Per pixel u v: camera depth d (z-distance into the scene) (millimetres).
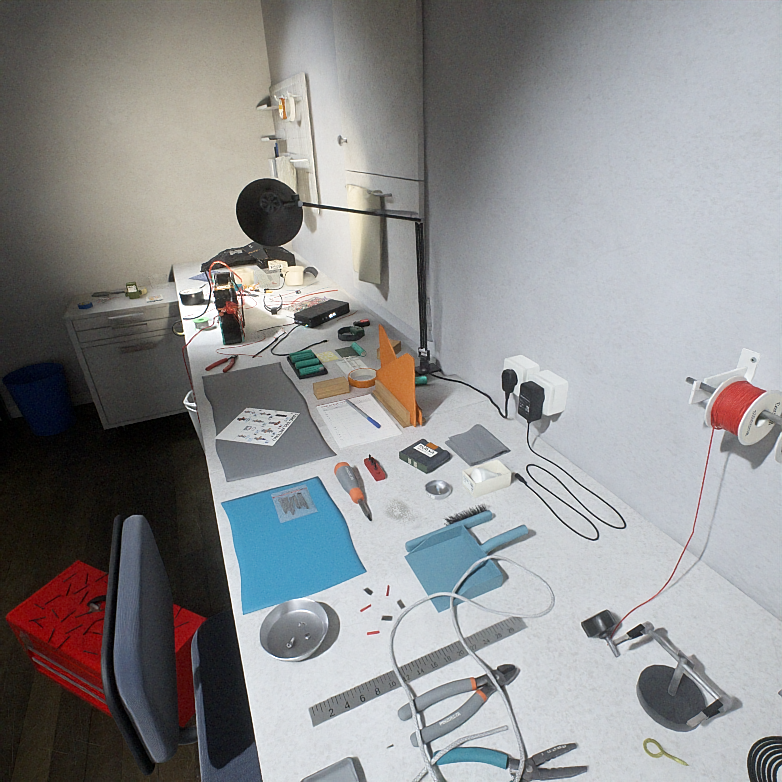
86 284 2696
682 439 776
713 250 666
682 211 694
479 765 545
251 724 855
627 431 877
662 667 619
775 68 556
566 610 715
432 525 879
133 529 798
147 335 2390
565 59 823
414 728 582
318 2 1778
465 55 1066
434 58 1177
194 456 2407
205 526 1968
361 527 881
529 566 789
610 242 820
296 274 2290
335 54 1738
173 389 2549
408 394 1146
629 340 829
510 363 1087
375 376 1376
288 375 1451
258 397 1332
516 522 878
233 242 2910
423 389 1341
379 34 1358
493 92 1008
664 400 791
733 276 649
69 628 1302
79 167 2476
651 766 538
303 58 2070
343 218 2049
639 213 758
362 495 933
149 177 2612
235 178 2777
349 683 632
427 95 1242
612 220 807
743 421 557
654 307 770
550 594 737
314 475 1021
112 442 2547
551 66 854
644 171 734
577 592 742
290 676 643
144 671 611
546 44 853
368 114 1540
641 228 760
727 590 735
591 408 948
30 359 2735
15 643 1536
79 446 2525
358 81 1555
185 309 2055
